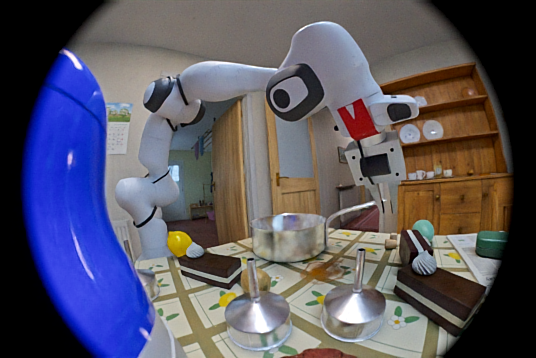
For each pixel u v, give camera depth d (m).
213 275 0.234
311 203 2.117
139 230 0.415
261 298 0.148
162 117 0.417
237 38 1.157
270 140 1.693
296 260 0.315
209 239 2.801
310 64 0.174
